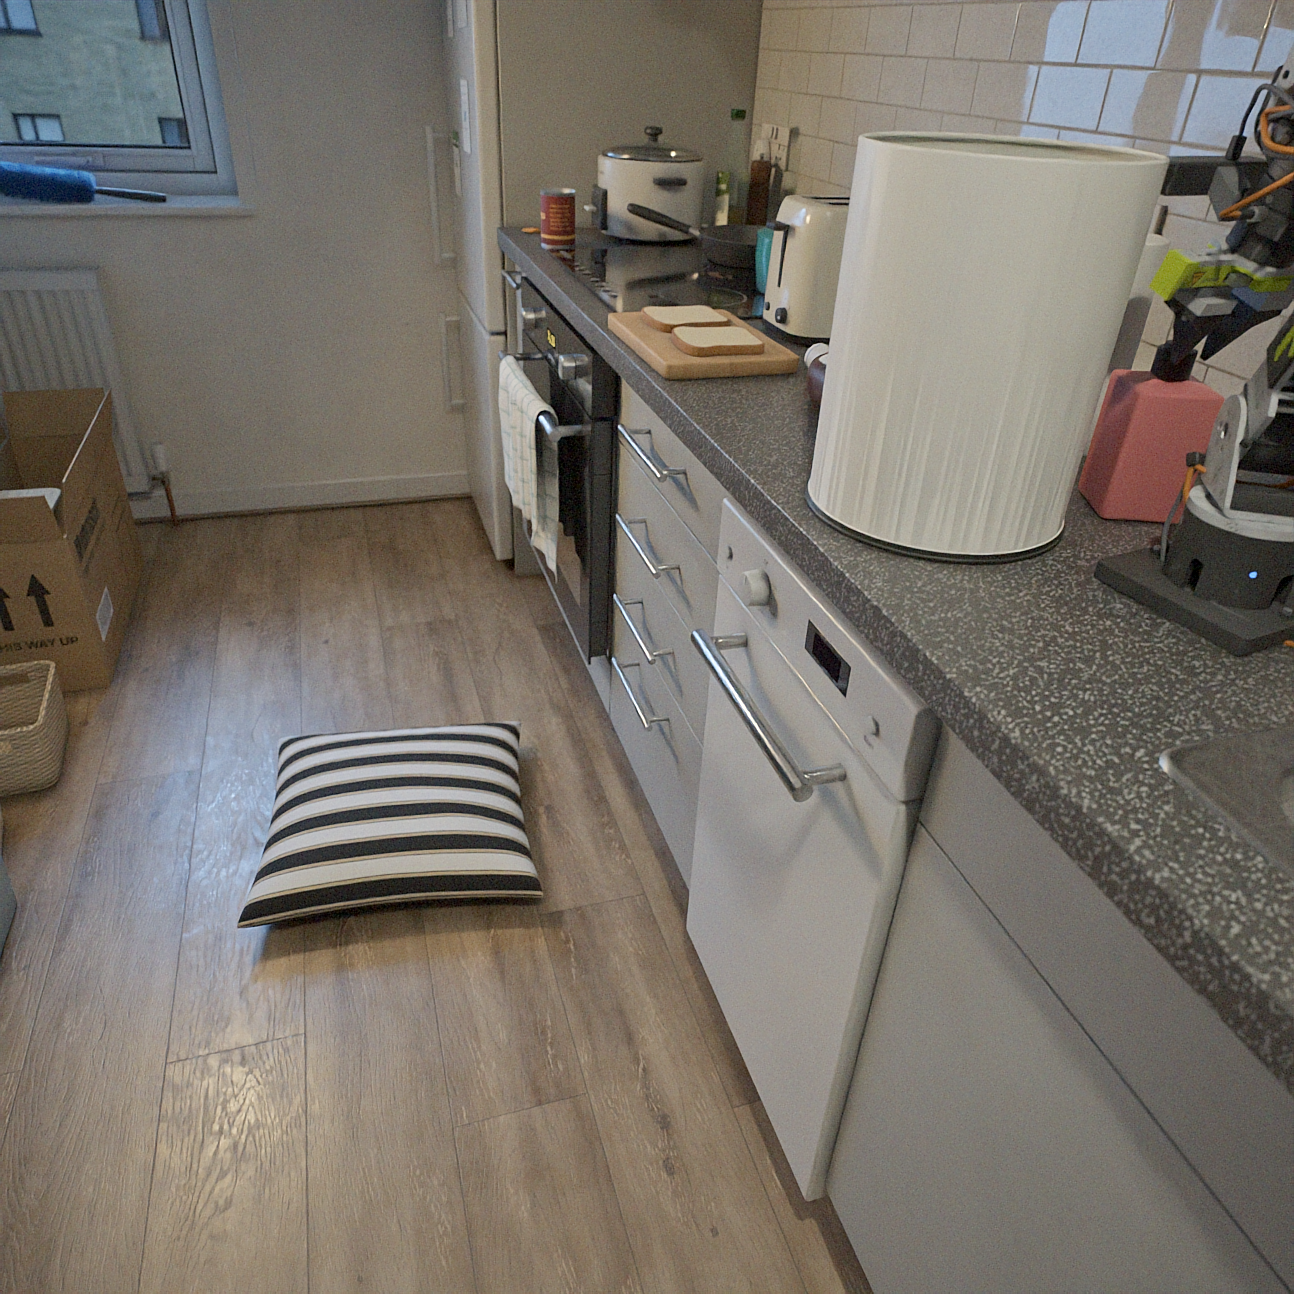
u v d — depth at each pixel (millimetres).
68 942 1569
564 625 2489
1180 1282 599
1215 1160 560
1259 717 662
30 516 1916
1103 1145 652
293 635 2389
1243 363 1117
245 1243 1195
